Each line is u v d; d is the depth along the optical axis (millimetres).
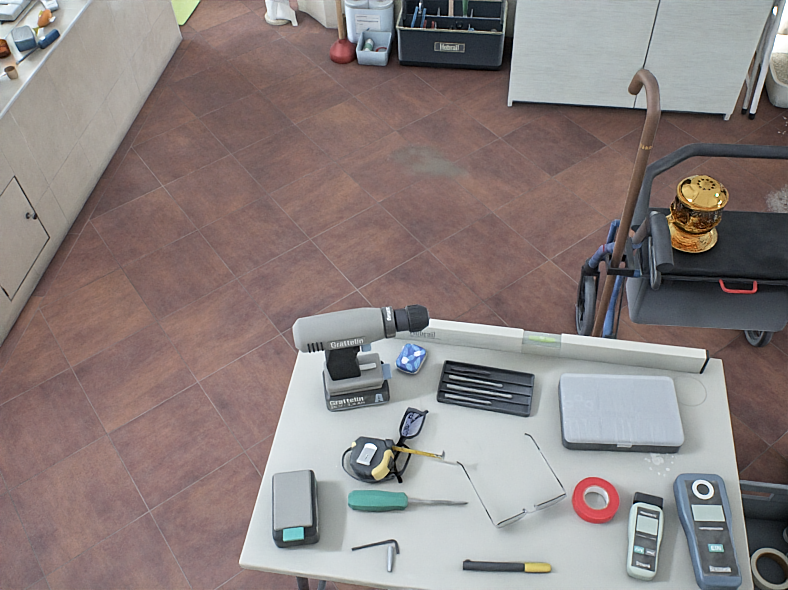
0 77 2453
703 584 1128
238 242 2730
